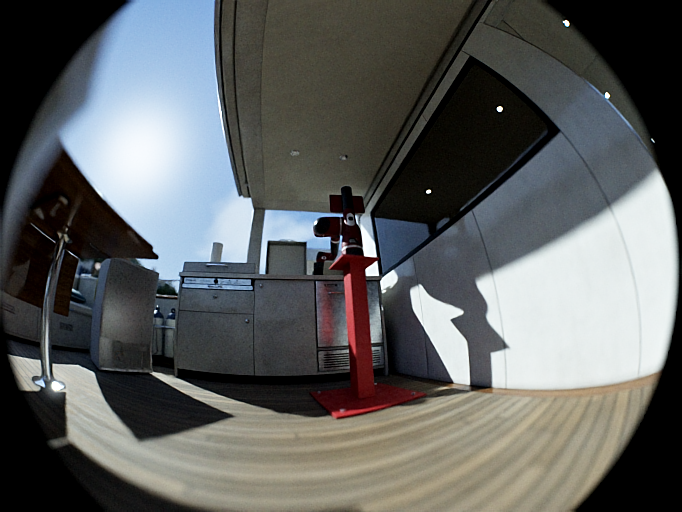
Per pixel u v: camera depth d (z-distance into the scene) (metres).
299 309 1.641
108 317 0.825
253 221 2.605
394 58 0.952
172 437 0.370
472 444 0.349
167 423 0.449
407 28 0.693
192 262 1.538
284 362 1.471
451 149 1.614
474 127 1.319
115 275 0.934
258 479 0.291
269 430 0.596
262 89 1.155
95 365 0.700
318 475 0.334
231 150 1.765
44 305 0.227
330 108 1.408
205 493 0.187
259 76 1.047
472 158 1.683
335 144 1.796
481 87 0.928
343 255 1.164
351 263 1.247
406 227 2.846
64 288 0.444
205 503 0.156
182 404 0.684
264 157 1.861
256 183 2.228
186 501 0.138
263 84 1.114
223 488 0.224
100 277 0.934
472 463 0.267
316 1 0.518
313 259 4.769
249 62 0.912
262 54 0.873
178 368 1.246
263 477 0.303
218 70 0.927
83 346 0.838
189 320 1.389
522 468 0.164
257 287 1.622
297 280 1.719
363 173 2.203
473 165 1.775
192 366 1.272
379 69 1.056
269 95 1.220
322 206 2.794
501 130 1.267
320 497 0.247
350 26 0.720
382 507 0.202
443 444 0.401
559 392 0.368
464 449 0.340
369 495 0.247
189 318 1.394
